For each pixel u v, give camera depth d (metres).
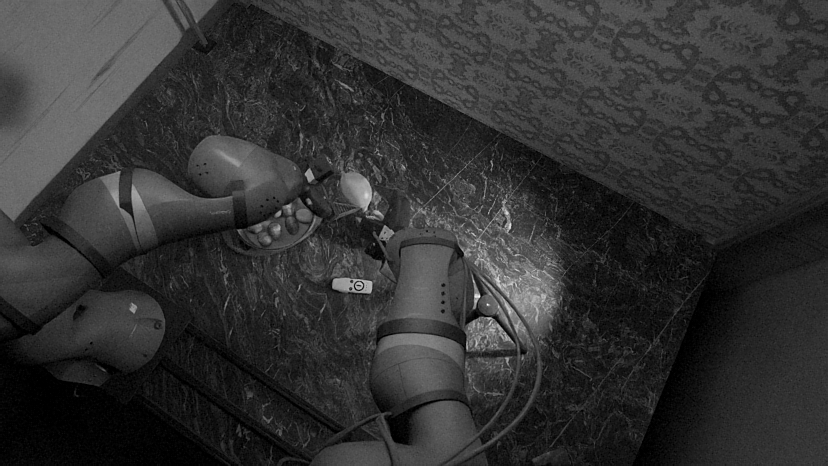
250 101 1.632
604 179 1.510
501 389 1.321
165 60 1.717
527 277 1.430
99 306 1.152
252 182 0.803
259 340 1.359
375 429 1.282
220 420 1.286
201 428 1.279
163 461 1.942
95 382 1.264
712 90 1.041
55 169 1.530
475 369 1.338
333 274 1.427
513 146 1.583
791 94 0.953
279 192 0.842
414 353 0.635
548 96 1.333
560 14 1.088
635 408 1.307
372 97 1.643
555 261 1.448
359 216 1.492
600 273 1.437
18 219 1.498
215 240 1.460
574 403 1.310
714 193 1.299
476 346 1.360
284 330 1.370
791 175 1.114
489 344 1.362
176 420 1.266
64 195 1.506
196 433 1.267
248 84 1.656
